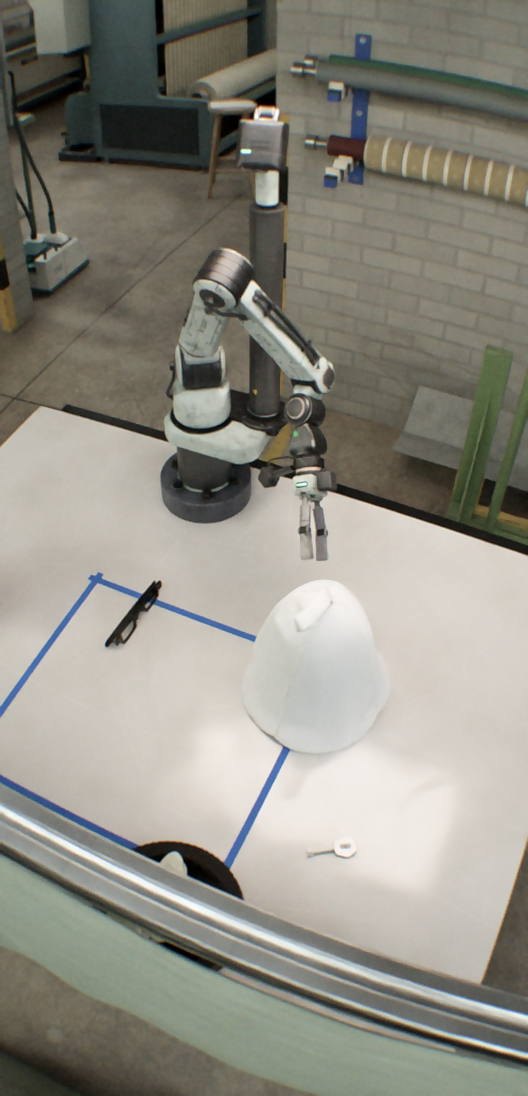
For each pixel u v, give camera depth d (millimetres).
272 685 1101
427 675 1199
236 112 4158
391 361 2806
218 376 1241
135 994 584
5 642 1241
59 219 4461
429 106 2056
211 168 4463
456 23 1816
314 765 1097
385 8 1866
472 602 1296
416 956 896
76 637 1250
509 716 1143
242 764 1099
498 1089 344
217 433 1304
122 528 1414
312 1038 370
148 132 4839
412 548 1380
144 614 1283
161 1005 566
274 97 6154
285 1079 703
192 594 1311
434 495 2763
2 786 377
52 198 4725
